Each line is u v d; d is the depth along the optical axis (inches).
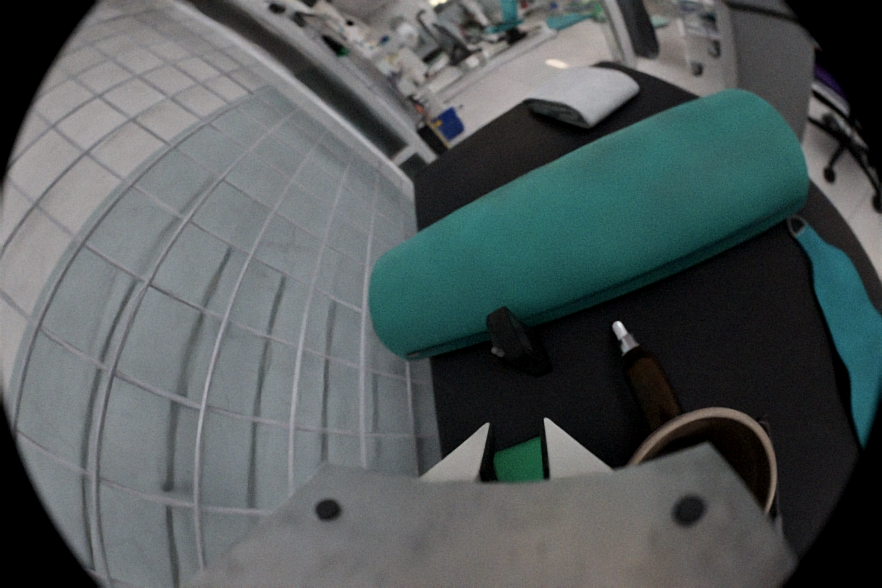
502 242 9.67
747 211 4.65
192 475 5.67
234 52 13.33
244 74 16.72
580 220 8.06
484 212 10.72
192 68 10.55
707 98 5.25
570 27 68.60
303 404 12.26
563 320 10.47
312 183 20.90
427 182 23.53
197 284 9.65
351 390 15.46
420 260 12.01
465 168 20.44
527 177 10.53
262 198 15.42
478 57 91.95
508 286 9.58
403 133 35.05
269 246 14.70
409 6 188.62
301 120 23.06
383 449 14.99
